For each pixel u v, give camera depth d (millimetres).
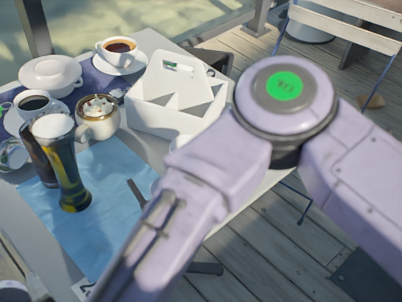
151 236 318
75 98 1040
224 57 1643
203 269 1487
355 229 336
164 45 1237
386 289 1494
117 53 1075
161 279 304
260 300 1459
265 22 2838
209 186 335
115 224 785
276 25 2813
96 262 730
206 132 360
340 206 330
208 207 324
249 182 346
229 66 1564
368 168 323
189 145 354
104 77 1107
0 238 1587
